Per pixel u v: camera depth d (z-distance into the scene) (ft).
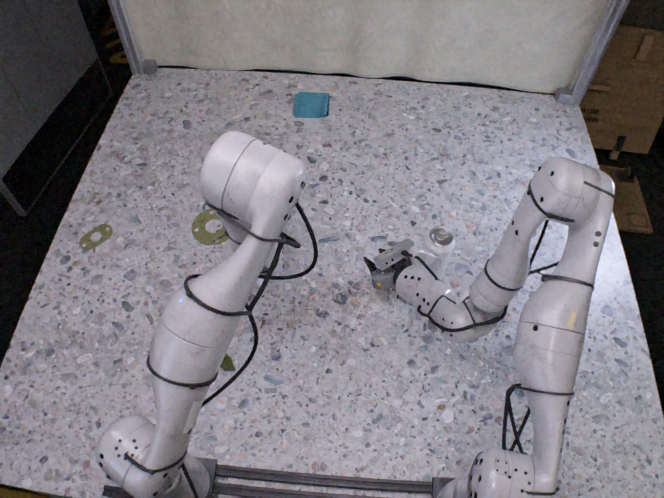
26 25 6.364
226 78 5.220
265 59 5.220
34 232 7.122
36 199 7.414
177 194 4.329
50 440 3.139
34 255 6.900
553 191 2.162
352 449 3.193
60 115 7.545
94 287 3.798
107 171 4.464
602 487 3.056
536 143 4.799
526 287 3.896
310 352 3.561
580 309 2.101
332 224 4.189
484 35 4.800
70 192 7.557
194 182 4.409
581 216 2.193
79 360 3.464
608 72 7.266
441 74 5.197
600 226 2.177
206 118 4.870
